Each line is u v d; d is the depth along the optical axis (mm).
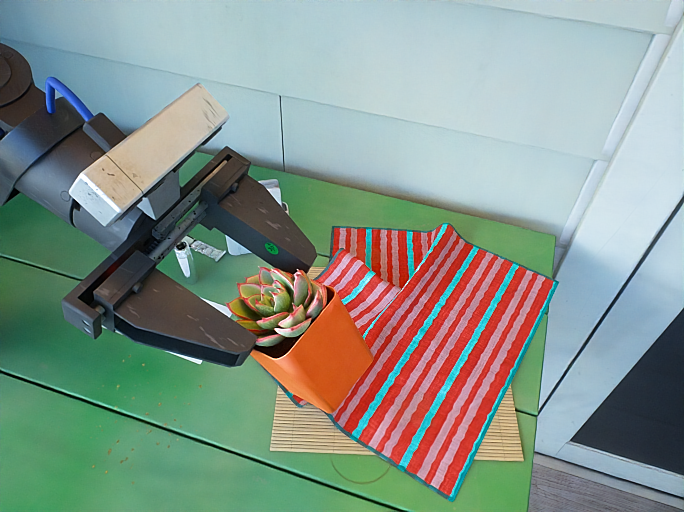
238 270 701
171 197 317
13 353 620
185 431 564
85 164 312
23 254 715
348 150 804
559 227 779
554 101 645
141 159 266
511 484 533
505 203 781
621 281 787
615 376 984
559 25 587
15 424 567
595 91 622
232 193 355
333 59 698
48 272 696
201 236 739
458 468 540
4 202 355
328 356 329
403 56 666
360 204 781
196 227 749
